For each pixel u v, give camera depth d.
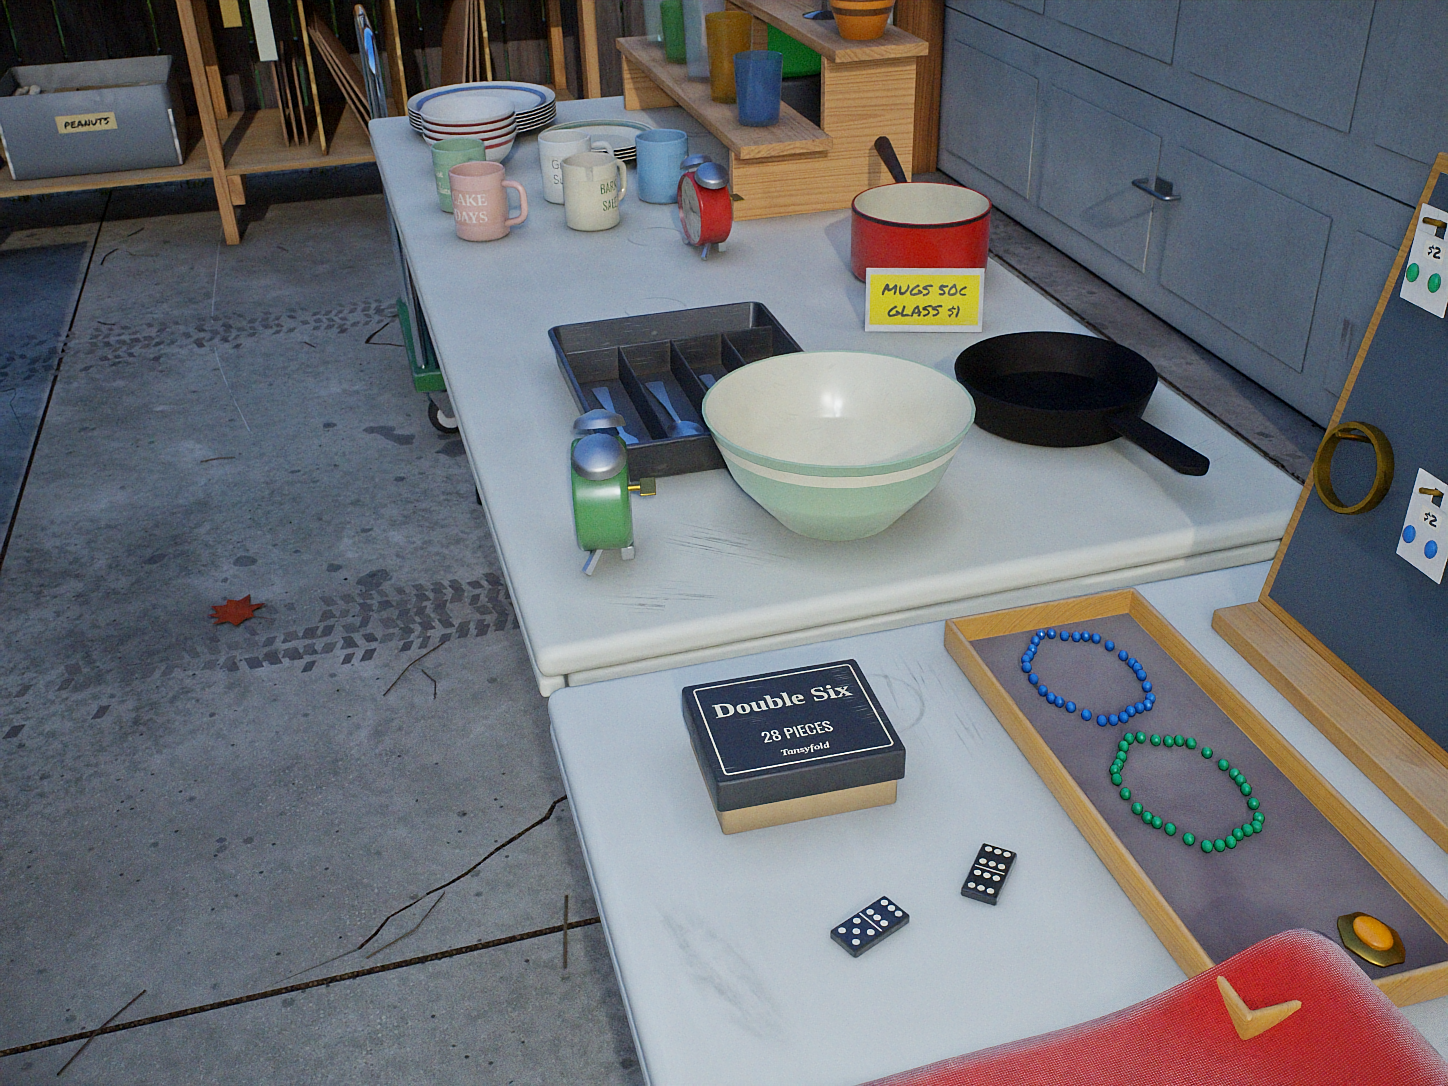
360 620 2.539
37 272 4.155
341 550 2.751
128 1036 1.754
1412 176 2.712
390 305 3.864
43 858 2.029
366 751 2.221
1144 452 1.438
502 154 2.317
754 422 1.376
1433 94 2.621
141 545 2.784
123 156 4.206
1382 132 2.763
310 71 4.198
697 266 1.936
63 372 3.522
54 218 4.595
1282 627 1.135
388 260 4.179
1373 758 0.996
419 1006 1.784
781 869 0.939
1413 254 1.001
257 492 2.961
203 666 2.427
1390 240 2.796
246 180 4.918
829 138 2.034
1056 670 1.112
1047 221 4.141
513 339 1.728
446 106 2.362
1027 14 4.058
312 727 2.276
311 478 3.010
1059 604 1.158
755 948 0.880
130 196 4.785
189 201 4.722
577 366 1.594
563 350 1.653
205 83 4.089
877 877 0.931
